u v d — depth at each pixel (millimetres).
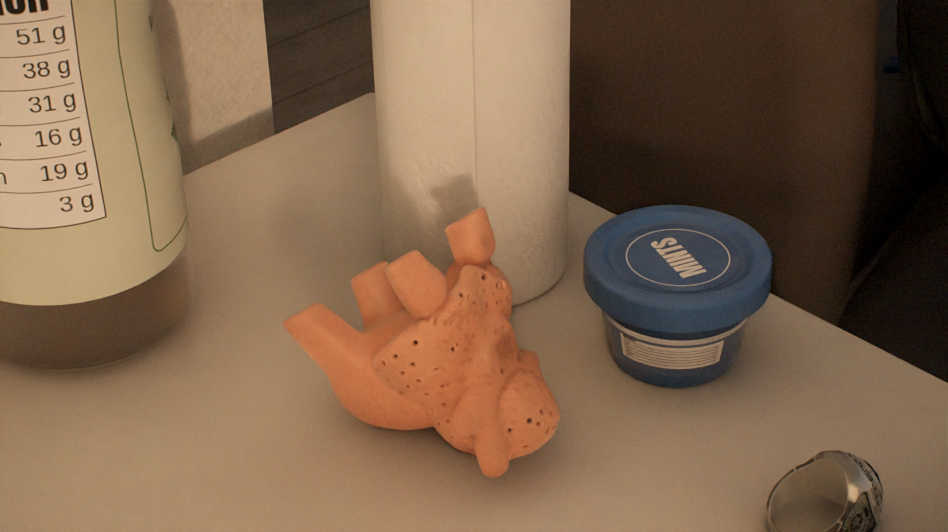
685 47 730
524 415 467
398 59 505
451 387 470
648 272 500
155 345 533
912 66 785
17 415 507
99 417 505
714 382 512
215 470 485
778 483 463
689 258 506
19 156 479
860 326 1077
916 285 1107
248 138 679
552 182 532
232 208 596
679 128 755
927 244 1144
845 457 455
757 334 531
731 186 747
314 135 636
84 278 501
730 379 513
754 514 466
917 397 505
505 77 501
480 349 469
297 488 478
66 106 475
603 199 815
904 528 460
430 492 476
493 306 474
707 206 764
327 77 2264
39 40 463
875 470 479
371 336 485
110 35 474
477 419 464
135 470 486
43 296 502
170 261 520
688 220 522
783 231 734
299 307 548
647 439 492
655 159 776
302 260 569
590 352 526
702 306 485
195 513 471
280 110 2195
